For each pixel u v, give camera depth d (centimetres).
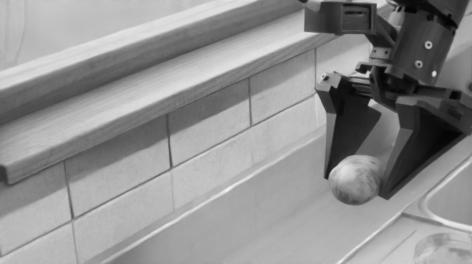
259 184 110.8
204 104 102.3
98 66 96.1
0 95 85.9
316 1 67.3
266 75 111.5
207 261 104.8
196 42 108.9
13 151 79.5
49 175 84.7
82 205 89.2
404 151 67.2
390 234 112.8
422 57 70.1
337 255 107.2
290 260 106.7
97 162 89.8
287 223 116.0
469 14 162.2
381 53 71.3
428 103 64.8
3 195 80.5
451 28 71.2
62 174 86.1
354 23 67.5
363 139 77.2
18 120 87.4
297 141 118.9
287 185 116.2
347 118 76.4
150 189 97.4
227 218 106.5
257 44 109.7
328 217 117.0
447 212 127.6
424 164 68.4
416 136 68.3
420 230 113.4
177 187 101.2
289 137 118.6
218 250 106.2
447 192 126.4
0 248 81.4
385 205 119.5
